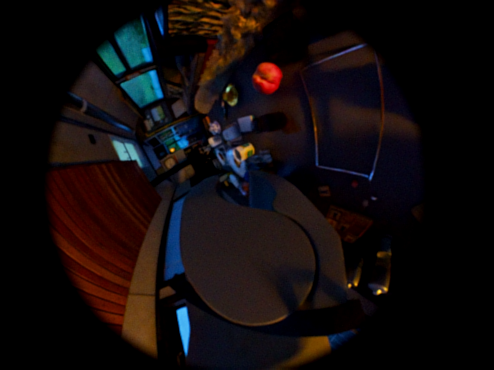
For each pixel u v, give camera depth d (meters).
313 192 0.304
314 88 0.125
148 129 1.592
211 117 0.666
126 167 0.668
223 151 0.848
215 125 0.612
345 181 0.177
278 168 0.413
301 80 0.133
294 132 0.255
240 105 0.366
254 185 0.093
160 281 0.296
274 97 0.228
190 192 0.065
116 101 0.530
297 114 0.210
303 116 0.199
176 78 0.878
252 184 0.096
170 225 0.828
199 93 0.436
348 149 0.138
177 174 2.077
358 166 0.129
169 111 1.679
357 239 0.155
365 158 0.106
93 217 0.172
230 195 0.886
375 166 0.079
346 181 0.174
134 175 0.782
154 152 2.477
